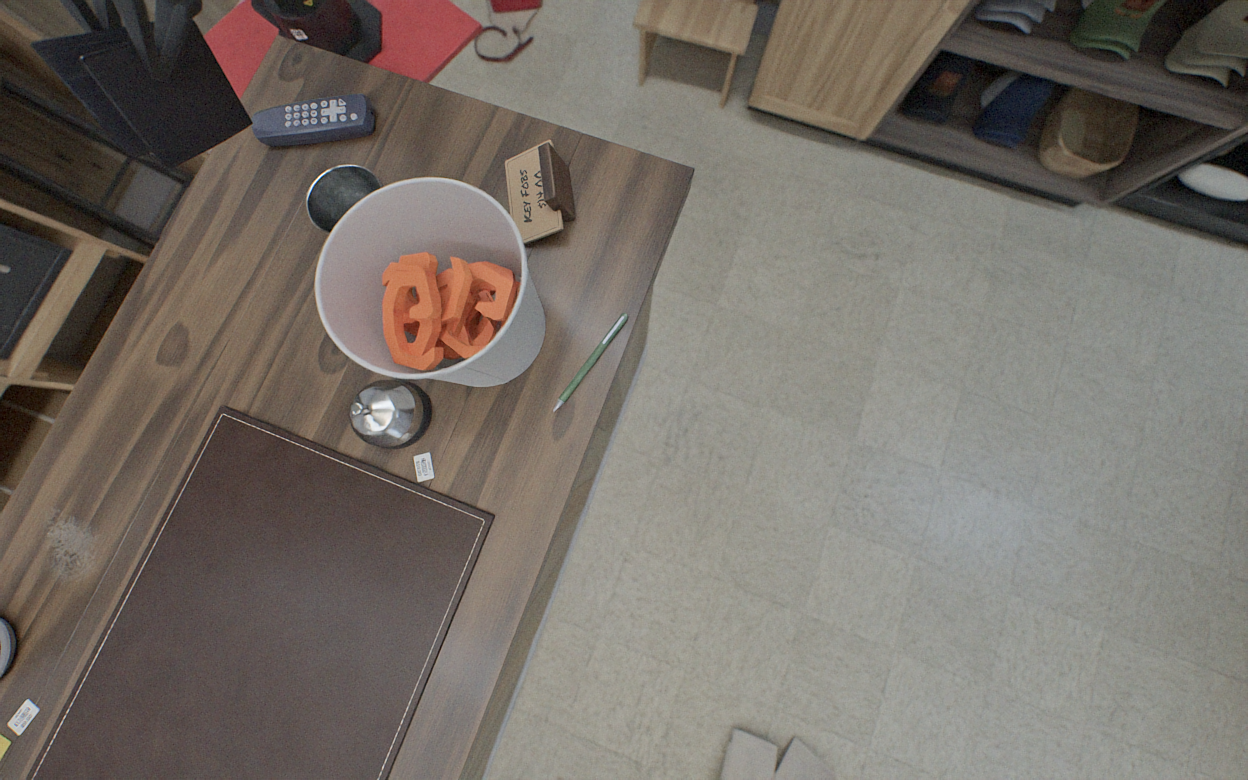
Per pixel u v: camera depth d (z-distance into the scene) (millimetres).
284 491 439
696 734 1218
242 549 431
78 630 428
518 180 484
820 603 1264
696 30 1314
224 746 403
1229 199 1305
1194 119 1047
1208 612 1232
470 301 379
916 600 1259
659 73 1569
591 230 482
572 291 471
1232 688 1200
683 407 1369
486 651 414
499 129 506
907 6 1021
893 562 1277
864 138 1393
